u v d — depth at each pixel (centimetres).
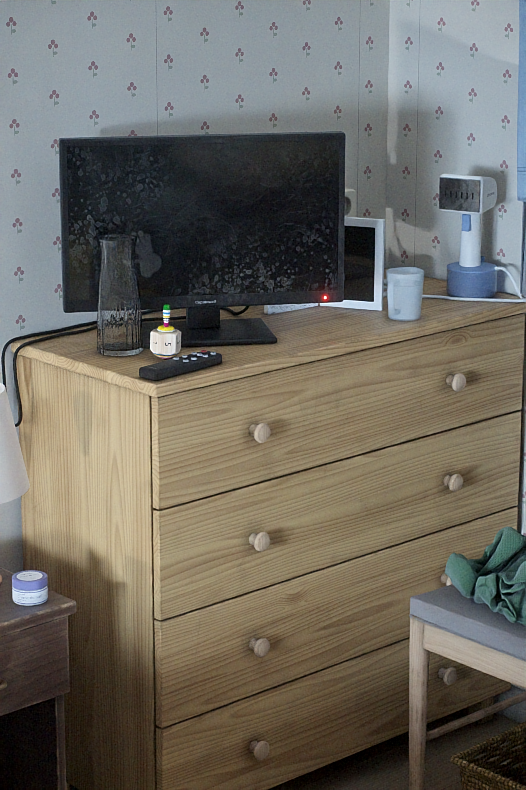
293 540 364.7
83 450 354.0
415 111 411.9
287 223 362.0
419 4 405.8
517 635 346.6
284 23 393.6
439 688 401.5
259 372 348.8
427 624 362.9
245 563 357.5
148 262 359.4
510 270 400.5
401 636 390.4
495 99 395.4
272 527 360.3
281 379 354.4
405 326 373.7
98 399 347.9
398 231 421.7
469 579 358.0
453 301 393.8
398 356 373.7
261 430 349.5
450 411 386.8
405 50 411.0
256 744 366.1
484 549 402.3
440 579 394.9
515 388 398.7
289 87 397.8
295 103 399.8
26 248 362.6
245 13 386.3
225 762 364.3
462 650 357.4
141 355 352.5
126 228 357.1
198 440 343.9
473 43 397.1
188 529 346.5
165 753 353.6
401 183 418.5
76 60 361.7
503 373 395.2
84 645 364.6
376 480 376.5
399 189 419.3
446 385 384.5
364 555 379.0
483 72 396.5
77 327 371.9
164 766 354.1
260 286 364.2
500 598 361.2
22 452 368.3
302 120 402.0
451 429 388.7
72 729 372.5
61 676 337.6
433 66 406.0
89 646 363.5
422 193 414.6
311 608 371.5
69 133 363.9
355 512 374.4
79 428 353.7
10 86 353.2
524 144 365.9
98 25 363.4
